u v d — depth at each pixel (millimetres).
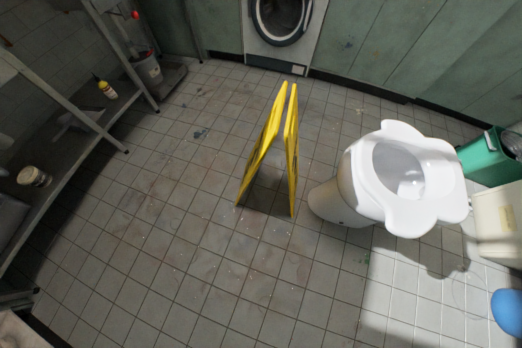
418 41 759
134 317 678
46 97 829
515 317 558
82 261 766
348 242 794
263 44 1107
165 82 1182
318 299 704
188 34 1201
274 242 800
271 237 809
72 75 906
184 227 830
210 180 925
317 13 838
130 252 784
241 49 1183
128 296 710
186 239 809
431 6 625
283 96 359
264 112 1110
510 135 737
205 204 874
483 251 722
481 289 686
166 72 1232
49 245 794
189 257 777
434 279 714
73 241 803
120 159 991
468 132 1061
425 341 621
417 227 379
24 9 610
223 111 1119
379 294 701
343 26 839
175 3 1010
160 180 930
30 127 808
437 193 400
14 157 753
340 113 1108
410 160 559
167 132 1061
